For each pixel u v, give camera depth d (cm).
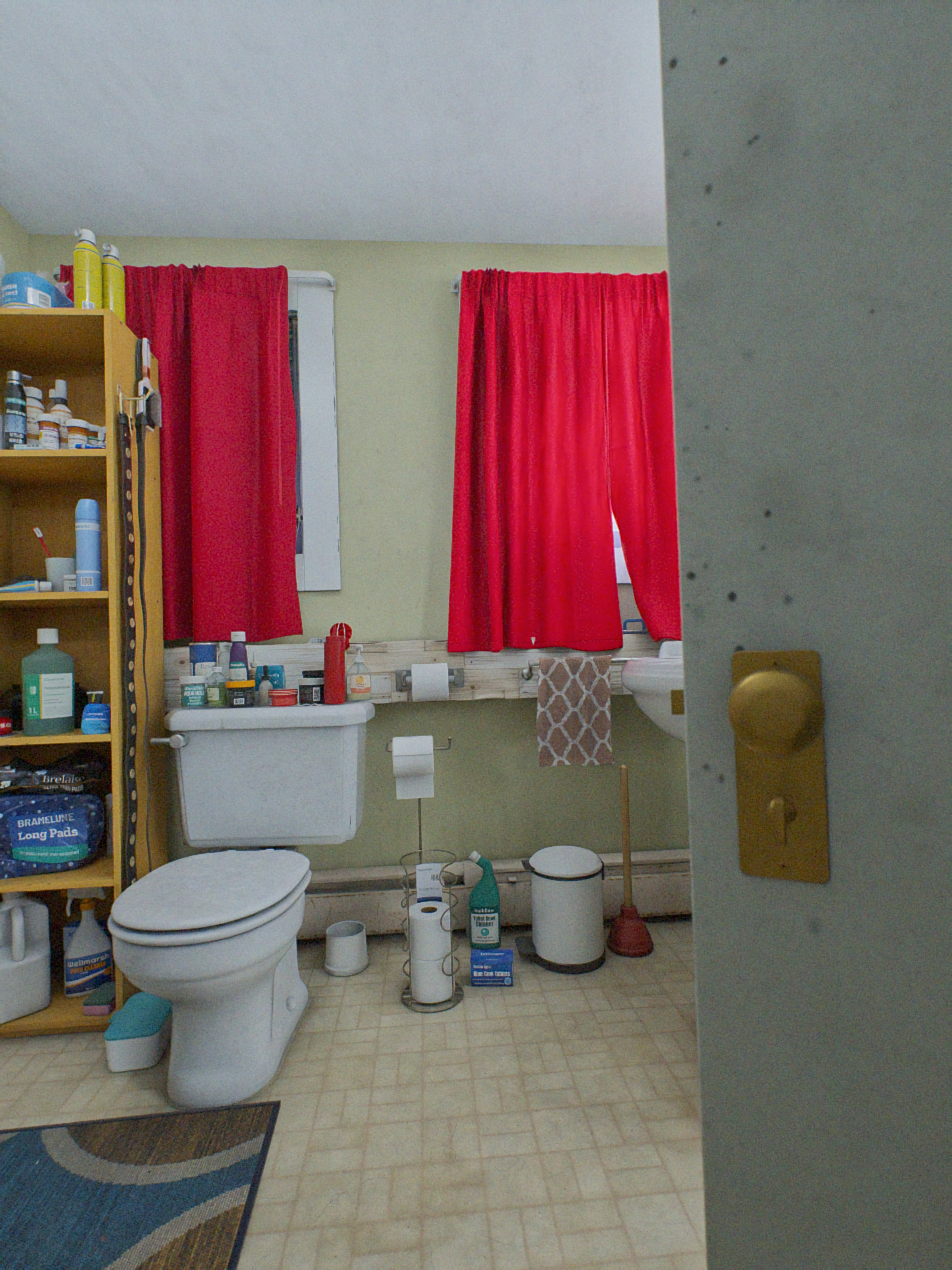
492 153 168.5
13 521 176.9
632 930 179.8
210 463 185.3
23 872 154.4
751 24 45.2
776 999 44.1
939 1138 39.9
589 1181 104.2
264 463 190.9
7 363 176.9
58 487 178.0
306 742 160.9
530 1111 120.2
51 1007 155.0
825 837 42.6
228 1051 125.9
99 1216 99.2
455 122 158.2
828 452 42.9
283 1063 136.6
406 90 148.7
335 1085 129.1
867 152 42.0
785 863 43.5
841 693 42.4
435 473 202.4
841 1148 42.3
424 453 202.2
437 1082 129.1
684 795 206.0
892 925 41.1
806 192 43.6
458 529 191.7
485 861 186.6
